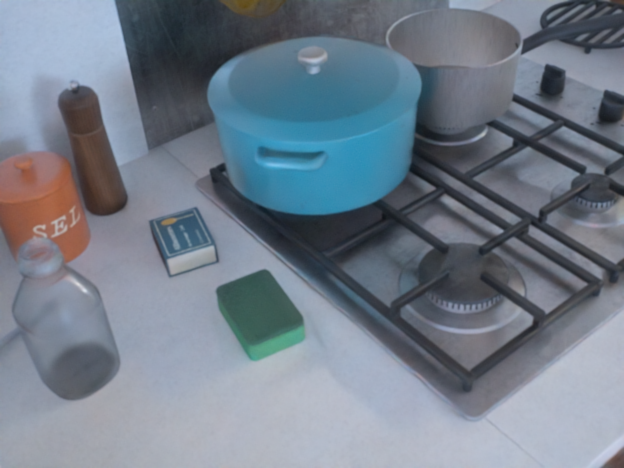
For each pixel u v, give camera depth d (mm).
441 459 704
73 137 928
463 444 715
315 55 889
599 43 1257
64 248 915
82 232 933
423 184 1010
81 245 936
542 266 882
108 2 953
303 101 866
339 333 826
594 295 841
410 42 1114
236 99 883
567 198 911
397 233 937
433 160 1015
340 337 822
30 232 885
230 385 780
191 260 903
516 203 971
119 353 819
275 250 924
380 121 847
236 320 803
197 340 828
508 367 773
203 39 1075
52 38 931
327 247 924
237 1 1078
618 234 918
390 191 926
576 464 694
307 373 787
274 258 922
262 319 803
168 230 924
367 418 742
